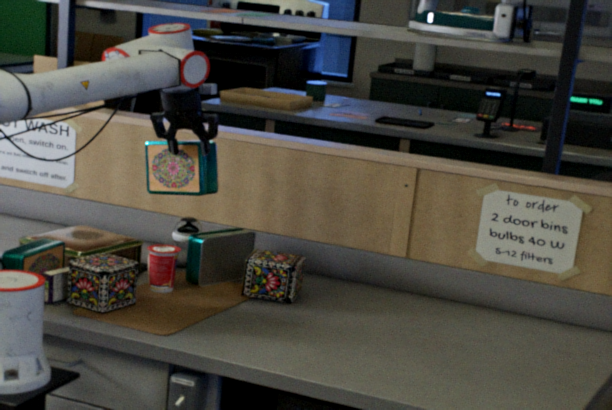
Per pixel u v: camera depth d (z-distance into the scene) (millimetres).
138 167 3060
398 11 7147
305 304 2658
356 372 2280
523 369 2357
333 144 2853
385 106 5567
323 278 2859
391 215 2795
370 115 5281
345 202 2837
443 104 6773
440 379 2275
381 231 2815
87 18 8073
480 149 4891
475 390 2233
